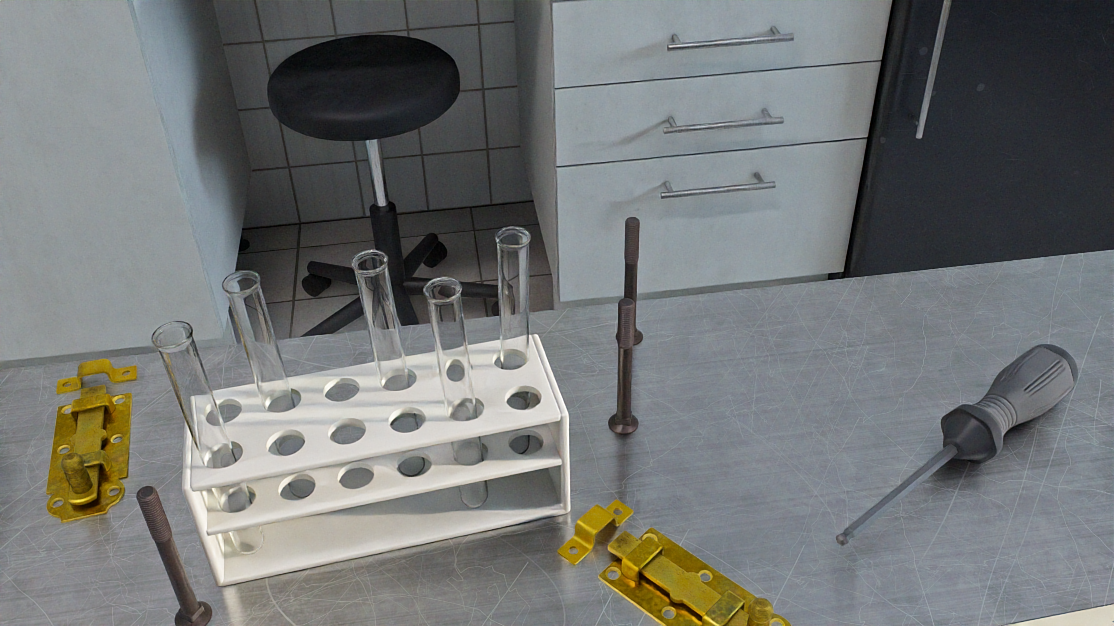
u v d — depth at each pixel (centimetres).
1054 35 168.5
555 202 181.2
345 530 56.0
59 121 157.4
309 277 218.0
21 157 160.0
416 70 177.5
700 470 59.4
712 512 56.9
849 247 197.1
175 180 166.1
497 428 51.9
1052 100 176.0
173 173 165.3
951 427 58.3
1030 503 56.9
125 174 164.2
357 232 239.9
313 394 54.2
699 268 191.9
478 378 54.9
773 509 57.0
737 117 173.9
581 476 59.3
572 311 71.4
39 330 179.4
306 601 52.9
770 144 178.0
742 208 185.2
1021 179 185.2
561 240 183.8
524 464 54.2
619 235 184.9
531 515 56.5
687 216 184.5
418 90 171.4
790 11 163.7
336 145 232.7
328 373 55.5
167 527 48.1
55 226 167.9
